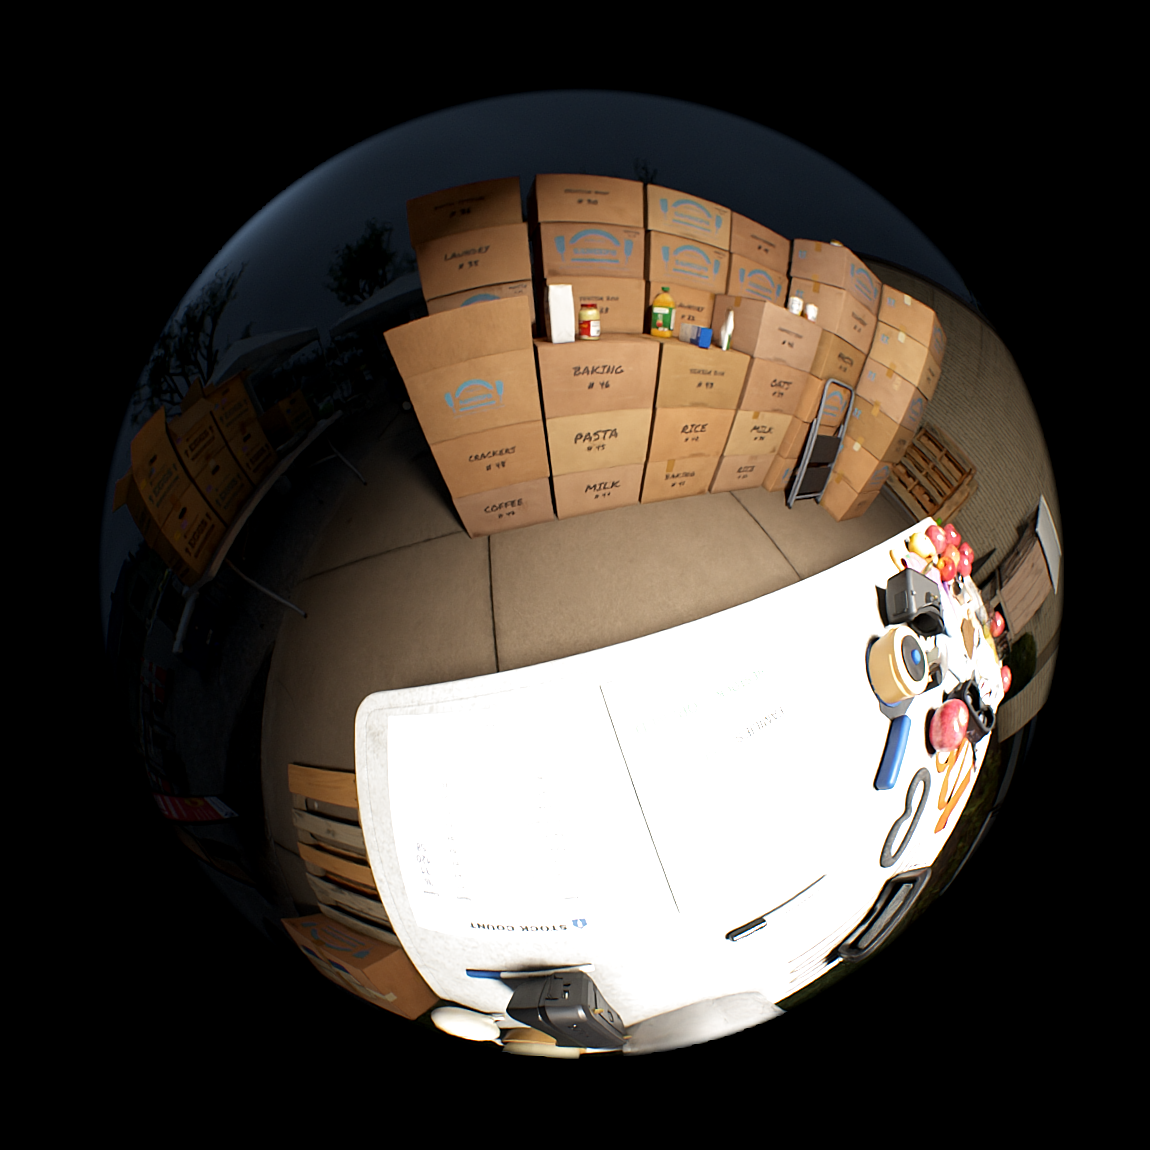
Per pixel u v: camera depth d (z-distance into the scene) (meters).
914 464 1.549
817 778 0.176
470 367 0.749
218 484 0.509
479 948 0.081
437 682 0.961
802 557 1.282
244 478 0.707
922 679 0.160
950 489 1.009
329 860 0.338
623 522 1.468
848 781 0.162
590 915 0.123
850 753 0.182
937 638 0.221
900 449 0.908
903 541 0.388
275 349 1.375
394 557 1.385
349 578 1.305
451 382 0.771
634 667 0.283
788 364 0.902
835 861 0.098
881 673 0.210
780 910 0.078
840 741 0.196
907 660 0.180
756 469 1.521
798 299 0.624
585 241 0.630
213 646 0.894
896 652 0.194
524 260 0.667
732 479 1.552
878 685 0.211
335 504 1.837
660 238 0.621
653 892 0.136
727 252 0.649
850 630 0.280
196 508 0.367
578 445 1.144
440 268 0.587
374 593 1.234
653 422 1.135
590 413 1.028
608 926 0.113
